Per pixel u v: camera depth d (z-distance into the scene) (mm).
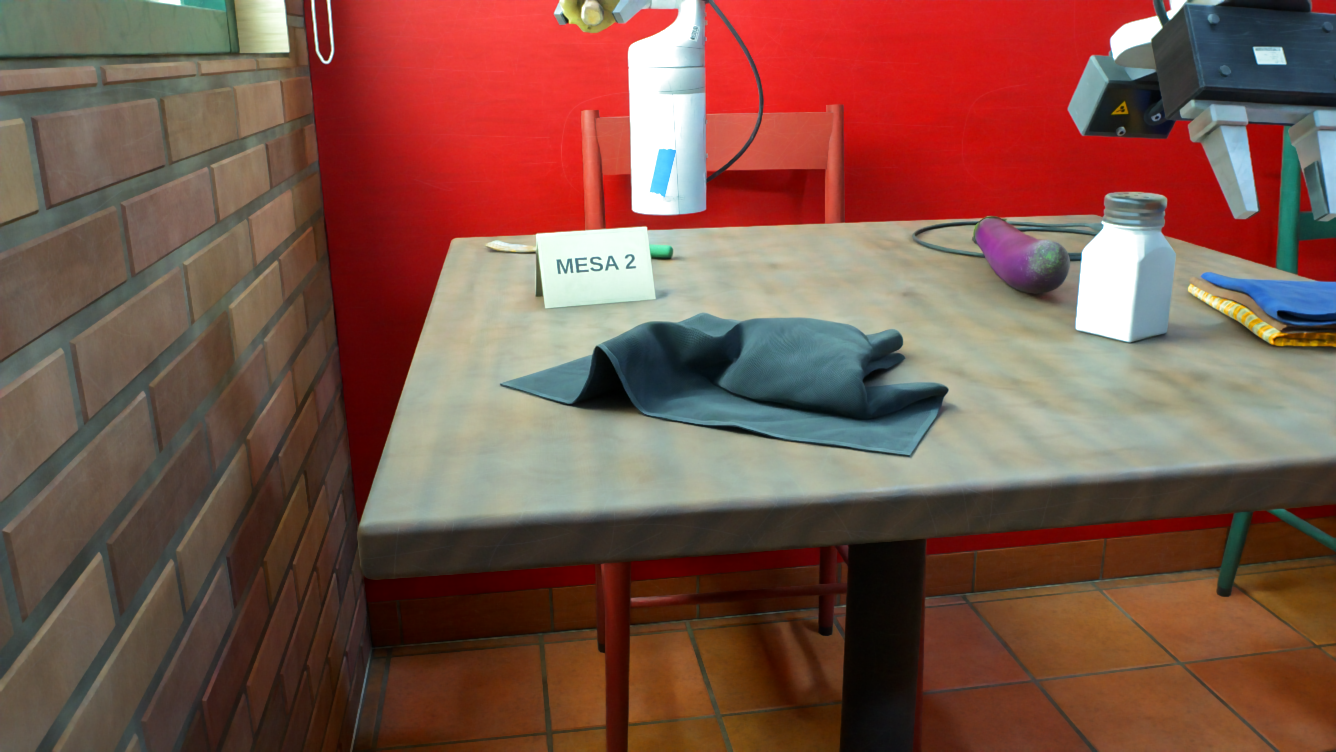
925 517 499
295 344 1306
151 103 806
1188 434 554
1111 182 1739
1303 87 586
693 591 1839
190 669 819
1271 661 1684
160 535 772
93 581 644
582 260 857
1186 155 1745
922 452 537
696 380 640
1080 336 741
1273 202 1793
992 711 1580
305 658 1259
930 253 1040
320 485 1427
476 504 485
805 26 1597
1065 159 1716
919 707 1377
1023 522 506
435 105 1552
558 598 1806
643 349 616
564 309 843
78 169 658
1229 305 779
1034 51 1658
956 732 1534
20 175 576
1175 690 1617
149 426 763
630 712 1598
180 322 851
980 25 1635
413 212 1591
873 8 1604
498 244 1097
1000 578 1924
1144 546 1951
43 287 598
